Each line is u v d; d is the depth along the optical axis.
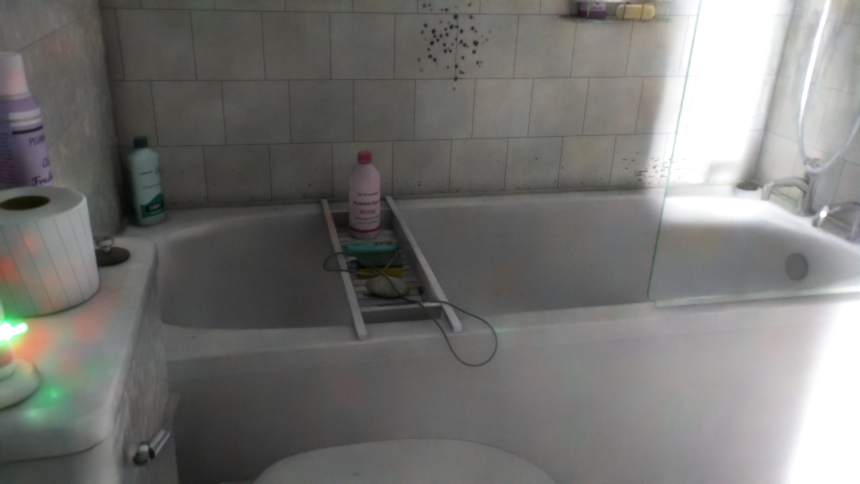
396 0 1.659
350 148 1.773
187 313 1.664
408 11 1.675
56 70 1.170
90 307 0.728
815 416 1.514
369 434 1.284
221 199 1.754
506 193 1.905
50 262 0.695
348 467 1.044
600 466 1.439
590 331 1.286
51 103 1.129
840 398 1.509
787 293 1.387
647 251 1.988
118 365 0.642
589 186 1.962
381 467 1.046
